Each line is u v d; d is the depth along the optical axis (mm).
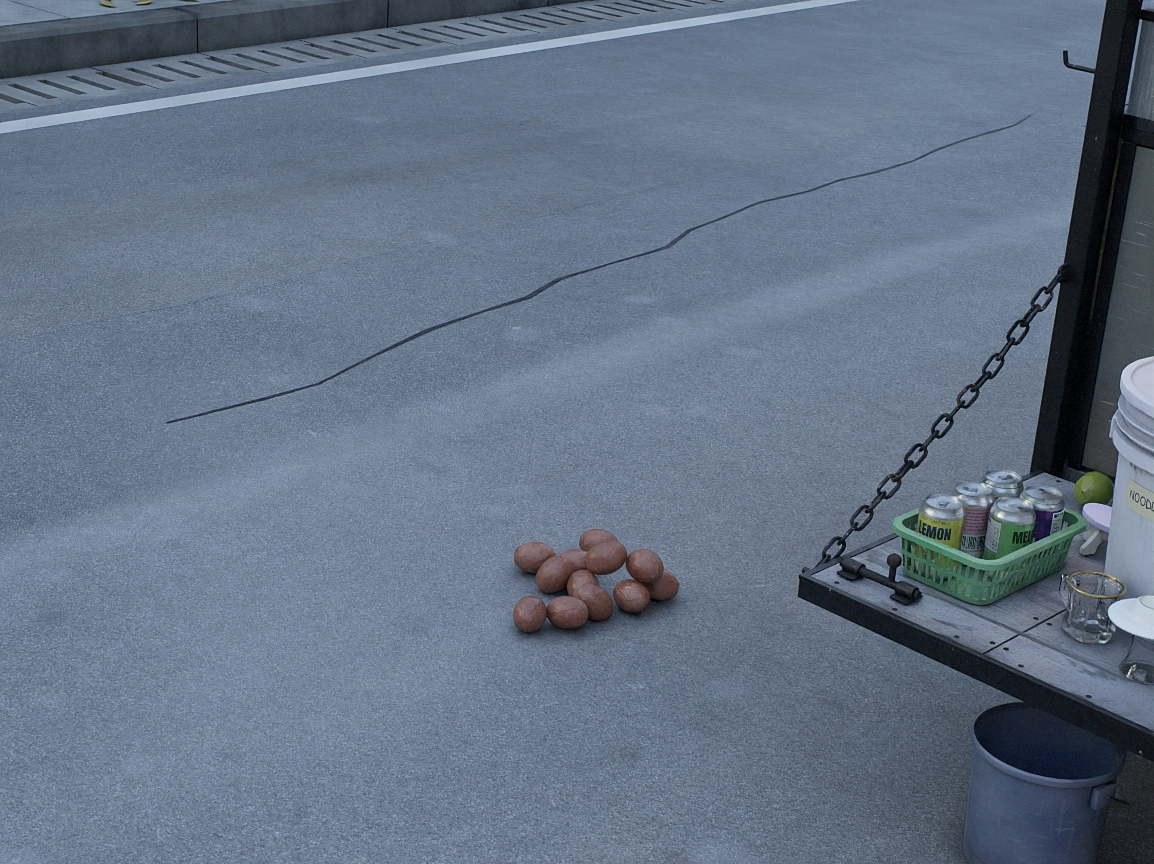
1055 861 2736
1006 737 2877
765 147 6754
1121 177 3100
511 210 5831
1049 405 3236
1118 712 2532
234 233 5444
